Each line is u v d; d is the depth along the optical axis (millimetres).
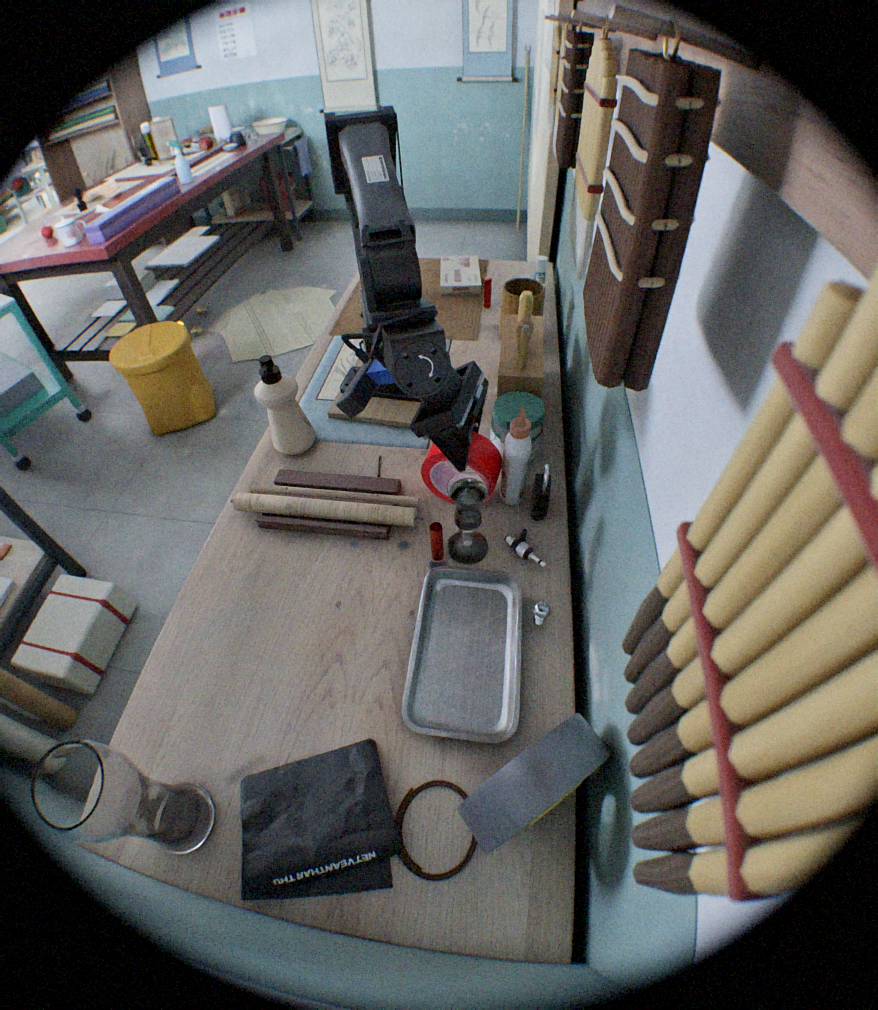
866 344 68
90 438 2138
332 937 357
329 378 931
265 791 453
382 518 658
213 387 2350
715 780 105
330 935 364
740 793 93
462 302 1111
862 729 63
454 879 410
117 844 422
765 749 86
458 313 1077
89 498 1882
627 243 206
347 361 967
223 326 2749
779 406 95
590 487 617
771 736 84
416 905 396
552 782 345
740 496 115
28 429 2215
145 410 2023
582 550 635
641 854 297
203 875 410
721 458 259
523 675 540
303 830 423
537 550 651
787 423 96
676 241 194
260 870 395
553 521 683
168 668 554
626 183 211
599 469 572
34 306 3216
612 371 243
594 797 439
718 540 118
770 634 93
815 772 70
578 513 687
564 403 933
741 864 84
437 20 2683
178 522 1783
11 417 1936
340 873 413
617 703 408
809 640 77
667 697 142
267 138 2842
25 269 1784
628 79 189
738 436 241
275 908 393
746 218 234
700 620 122
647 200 186
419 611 574
